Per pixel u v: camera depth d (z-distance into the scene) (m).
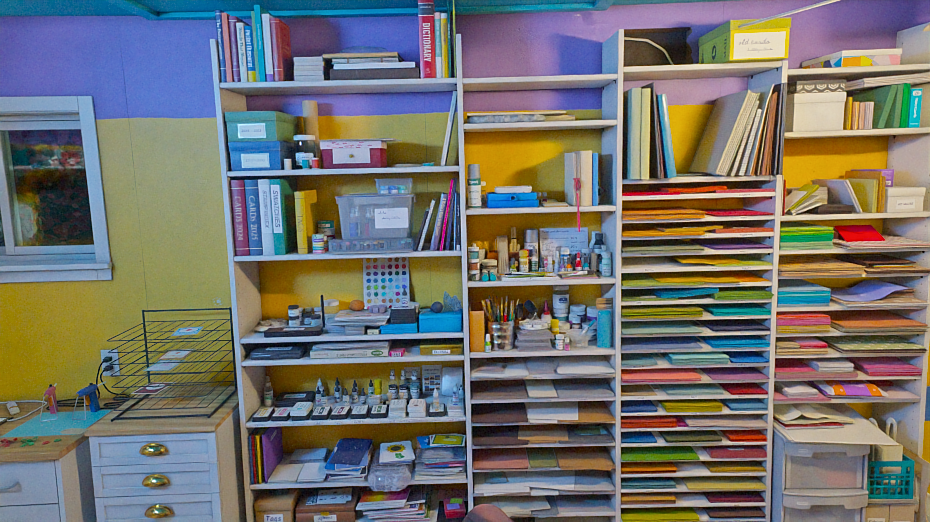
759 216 2.519
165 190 2.793
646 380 2.587
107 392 2.915
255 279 2.791
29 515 2.437
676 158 2.775
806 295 2.559
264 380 2.881
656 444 2.639
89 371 2.902
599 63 2.721
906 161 2.658
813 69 2.444
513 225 2.814
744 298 2.552
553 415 2.669
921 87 2.568
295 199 2.529
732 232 2.527
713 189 2.512
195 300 2.859
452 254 2.539
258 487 2.670
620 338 2.582
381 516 2.713
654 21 2.698
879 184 2.509
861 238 2.607
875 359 2.714
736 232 2.527
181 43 2.709
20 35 2.706
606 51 2.631
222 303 2.861
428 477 2.663
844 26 2.703
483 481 2.736
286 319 2.871
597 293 2.856
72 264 2.795
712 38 2.533
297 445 2.951
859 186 2.597
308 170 2.494
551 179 2.787
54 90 2.736
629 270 2.548
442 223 2.558
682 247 2.549
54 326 2.874
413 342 2.806
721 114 2.604
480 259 2.742
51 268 2.795
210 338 2.882
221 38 2.435
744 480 2.709
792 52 2.717
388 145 2.767
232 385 2.912
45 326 2.874
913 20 2.701
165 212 2.805
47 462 2.409
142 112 2.748
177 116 2.750
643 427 2.627
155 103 2.743
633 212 2.558
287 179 2.616
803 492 2.578
